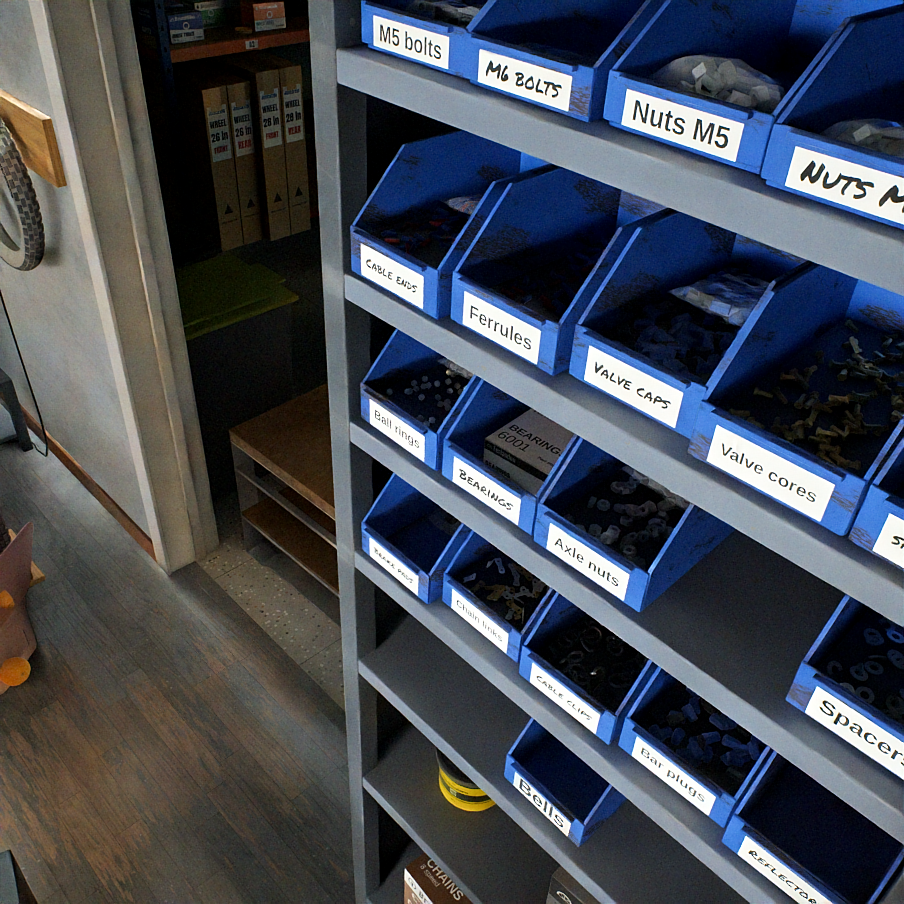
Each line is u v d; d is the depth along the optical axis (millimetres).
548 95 527
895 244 403
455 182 766
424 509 974
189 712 2103
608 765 747
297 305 3709
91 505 2665
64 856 1815
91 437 2489
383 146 737
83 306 2089
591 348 595
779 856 642
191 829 1873
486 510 739
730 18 552
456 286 655
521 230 682
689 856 872
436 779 1198
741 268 700
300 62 4486
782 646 636
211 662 2222
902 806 540
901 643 613
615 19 645
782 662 625
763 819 708
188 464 2299
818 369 585
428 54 590
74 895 1754
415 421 760
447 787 1154
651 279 638
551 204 693
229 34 3672
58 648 2235
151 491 2262
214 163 3625
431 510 984
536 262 715
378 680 1025
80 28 1632
